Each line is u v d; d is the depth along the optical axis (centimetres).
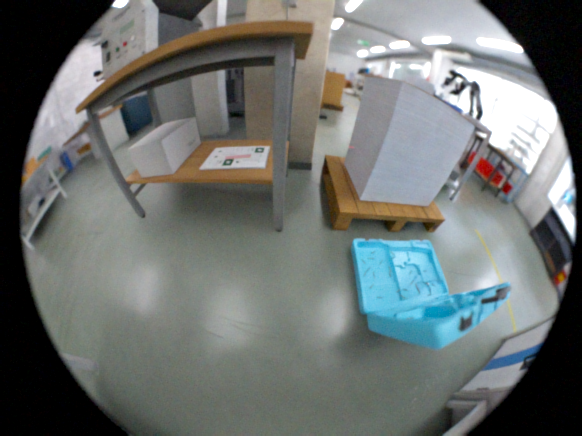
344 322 48.4
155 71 22.0
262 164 64.0
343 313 50.8
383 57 740.8
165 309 42.0
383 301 51.6
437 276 56.0
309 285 58.1
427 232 81.5
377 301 51.7
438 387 22.1
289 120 76.4
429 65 394.8
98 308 27.8
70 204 60.8
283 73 28.8
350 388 30.7
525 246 75.3
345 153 140.6
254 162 64.8
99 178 95.3
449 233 82.4
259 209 83.0
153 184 91.3
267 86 71.0
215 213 78.3
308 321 48.5
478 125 63.2
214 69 52.8
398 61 636.1
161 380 22.0
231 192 90.4
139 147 44.3
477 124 63.6
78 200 67.5
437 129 44.6
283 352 40.1
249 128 89.7
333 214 78.1
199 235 68.0
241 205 83.9
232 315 46.9
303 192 95.3
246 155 68.8
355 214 69.2
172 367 27.5
